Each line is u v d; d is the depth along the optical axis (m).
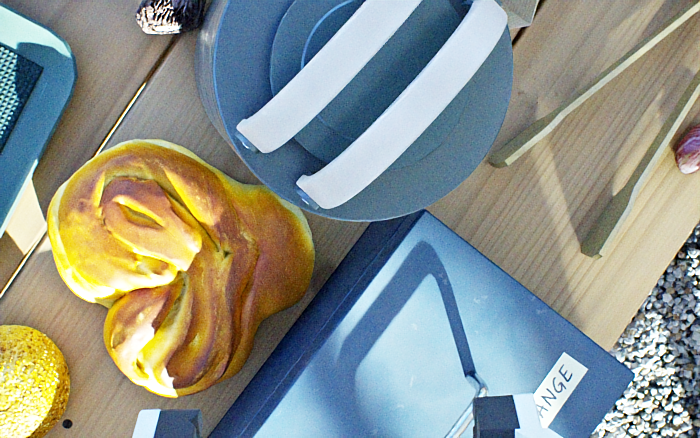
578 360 0.677
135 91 0.701
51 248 0.704
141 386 0.723
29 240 0.701
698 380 1.746
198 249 0.671
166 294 0.672
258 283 0.682
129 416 0.724
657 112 0.756
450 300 0.660
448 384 0.666
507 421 0.277
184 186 0.670
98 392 0.719
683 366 1.723
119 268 0.661
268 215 0.684
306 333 0.693
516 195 0.748
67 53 0.675
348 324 0.652
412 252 0.653
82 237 0.660
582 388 0.680
